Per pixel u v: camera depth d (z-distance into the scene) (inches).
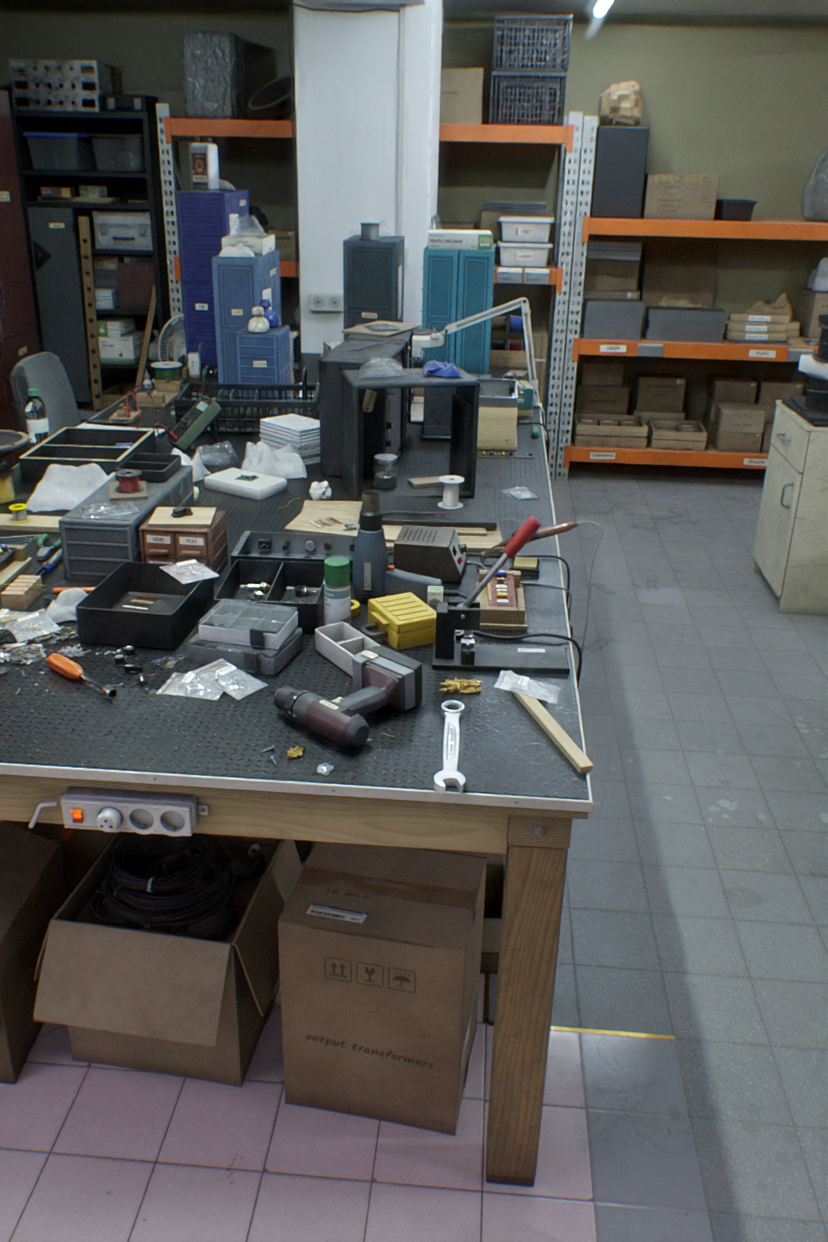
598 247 231.23
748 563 190.79
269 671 72.98
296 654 76.27
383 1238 70.53
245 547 94.75
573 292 240.88
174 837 83.17
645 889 104.85
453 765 61.90
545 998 67.03
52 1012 76.08
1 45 232.68
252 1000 82.86
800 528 164.09
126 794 63.18
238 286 149.98
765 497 179.11
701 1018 89.21
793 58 220.91
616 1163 76.16
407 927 72.80
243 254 148.60
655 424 243.36
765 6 205.80
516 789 60.55
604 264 232.14
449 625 73.94
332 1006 75.40
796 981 93.48
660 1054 85.53
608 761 127.01
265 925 81.56
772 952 96.85
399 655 69.71
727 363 247.25
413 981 72.90
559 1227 71.51
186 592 84.97
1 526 99.57
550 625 81.92
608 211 214.99
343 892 76.06
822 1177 75.45
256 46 228.50
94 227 227.71
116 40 230.34
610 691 143.75
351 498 110.11
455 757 62.73
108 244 228.99
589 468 247.30
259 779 61.06
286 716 67.85
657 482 237.67
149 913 77.89
